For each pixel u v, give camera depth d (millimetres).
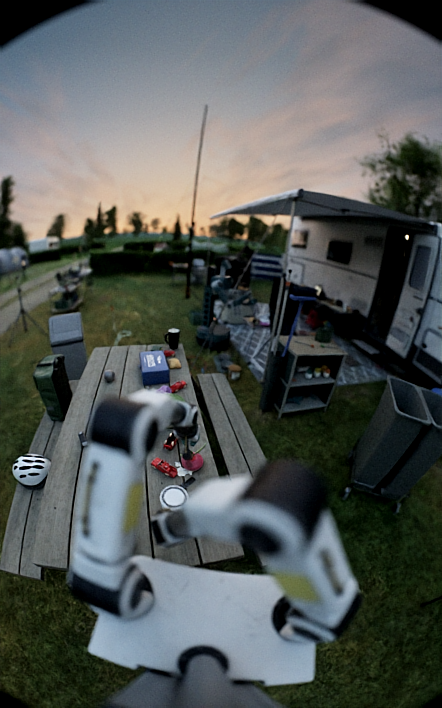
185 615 283
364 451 1536
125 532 257
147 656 189
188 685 77
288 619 227
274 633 254
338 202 2150
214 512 232
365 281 3871
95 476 266
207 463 952
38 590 674
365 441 1606
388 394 1408
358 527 1319
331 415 2473
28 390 2216
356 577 984
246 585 352
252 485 211
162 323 4361
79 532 239
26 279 9010
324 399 2497
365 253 3735
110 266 8499
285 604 311
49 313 4545
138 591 247
